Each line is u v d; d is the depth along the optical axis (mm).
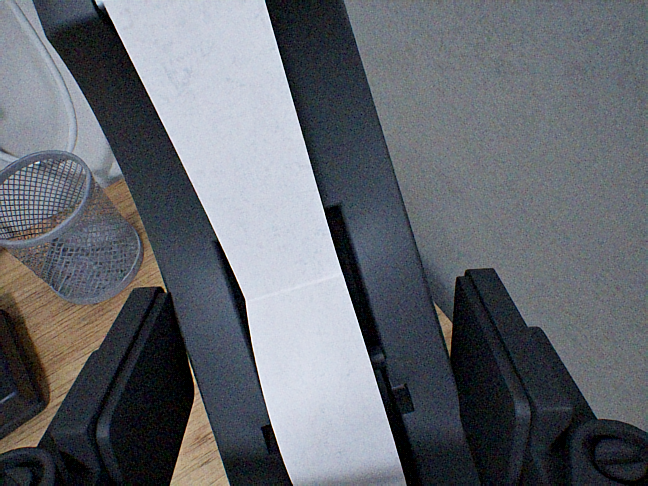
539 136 229
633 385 263
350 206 105
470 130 273
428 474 110
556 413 71
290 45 82
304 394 88
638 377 256
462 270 373
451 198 331
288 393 88
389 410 142
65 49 69
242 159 81
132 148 92
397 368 109
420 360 109
